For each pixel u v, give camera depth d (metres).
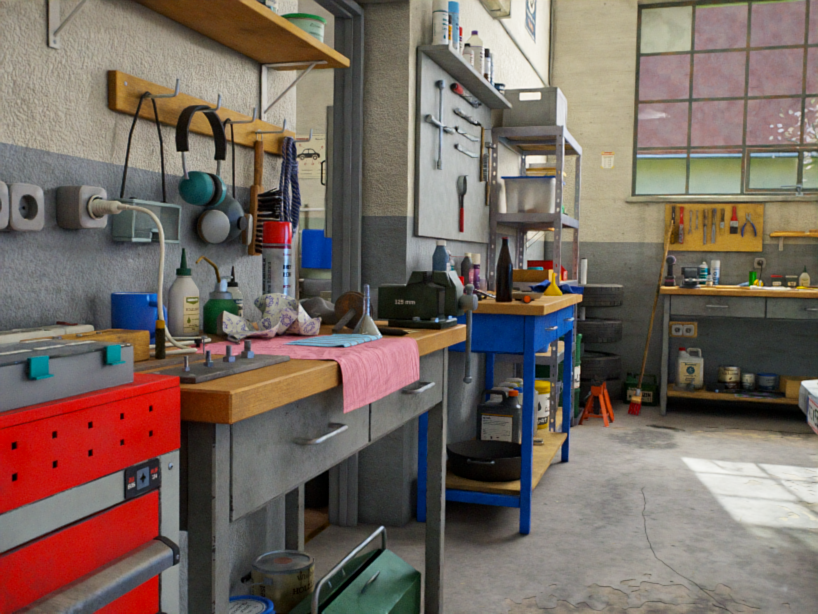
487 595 2.661
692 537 3.263
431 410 2.084
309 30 1.990
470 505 3.639
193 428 1.045
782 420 5.784
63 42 1.410
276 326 1.604
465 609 2.551
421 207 3.346
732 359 6.269
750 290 5.635
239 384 1.051
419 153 3.306
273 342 1.573
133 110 1.565
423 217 3.378
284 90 2.210
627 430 5.342
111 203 1.401
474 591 2.691
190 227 1.798
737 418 5.830
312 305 1.980
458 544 3.135
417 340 1.709
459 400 4.154
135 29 1.594
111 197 1.544
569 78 6.513
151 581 0.937
